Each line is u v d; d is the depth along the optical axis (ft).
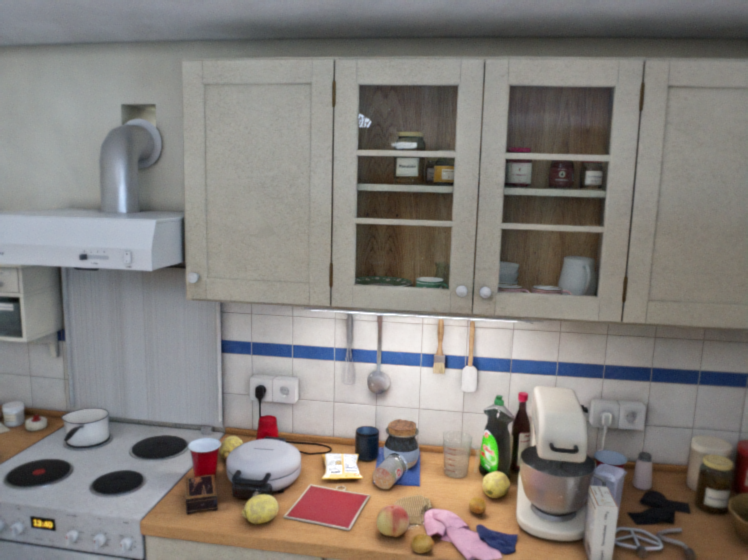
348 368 6.783
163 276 6.886
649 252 5.114
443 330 6.479
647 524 5.360
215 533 5.101
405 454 6.199
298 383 6.912
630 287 5.184
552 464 5.635
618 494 5.304
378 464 6.417
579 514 5.310
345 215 5.458
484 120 5.147
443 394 6.685
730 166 4.930
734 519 5.149
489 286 5.365
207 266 5.755
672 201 5.043
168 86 6.625
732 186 4.952
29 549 5.464
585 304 5.265
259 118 5.458
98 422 6.622
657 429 6.392
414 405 6.755
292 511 5.422
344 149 5.365
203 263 5.736
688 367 6.241
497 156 5.178
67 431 6.582
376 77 5.225
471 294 5.400
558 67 4.990
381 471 5.872
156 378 7.107
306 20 5.582
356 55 6.272
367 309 5.634
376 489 5.904
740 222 4.986
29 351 7.397
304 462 6.438
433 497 5.776
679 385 6.284
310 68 5.297
